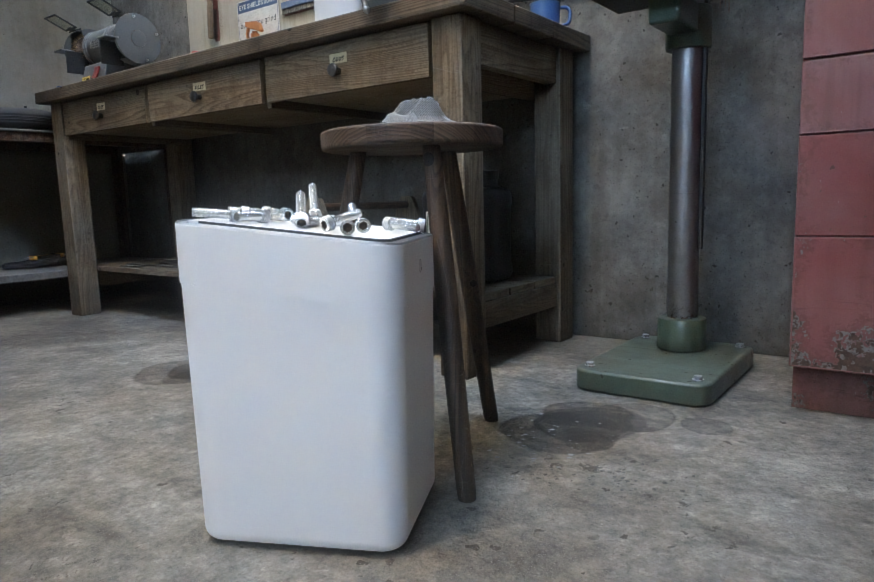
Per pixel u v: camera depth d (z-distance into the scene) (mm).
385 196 2542
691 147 1603
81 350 2120
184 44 3157
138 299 3247
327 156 2696
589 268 2088
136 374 1798
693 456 1136
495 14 1577
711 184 1844
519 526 913
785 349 1785
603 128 2005
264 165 2929
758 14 1724
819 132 1255
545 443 1215
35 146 3201
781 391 1486
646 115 1925
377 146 1029
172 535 915
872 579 767
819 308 1292
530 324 2238
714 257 1863
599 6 1965
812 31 1241
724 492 998
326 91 1809
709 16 1559
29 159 3218
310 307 801
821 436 1211
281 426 834
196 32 3060
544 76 1882
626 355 1644
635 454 1152
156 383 1701
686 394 1392
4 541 911
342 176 2661
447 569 812
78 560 857
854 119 1220
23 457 1218
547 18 1776
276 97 1928
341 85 1774
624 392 1473
